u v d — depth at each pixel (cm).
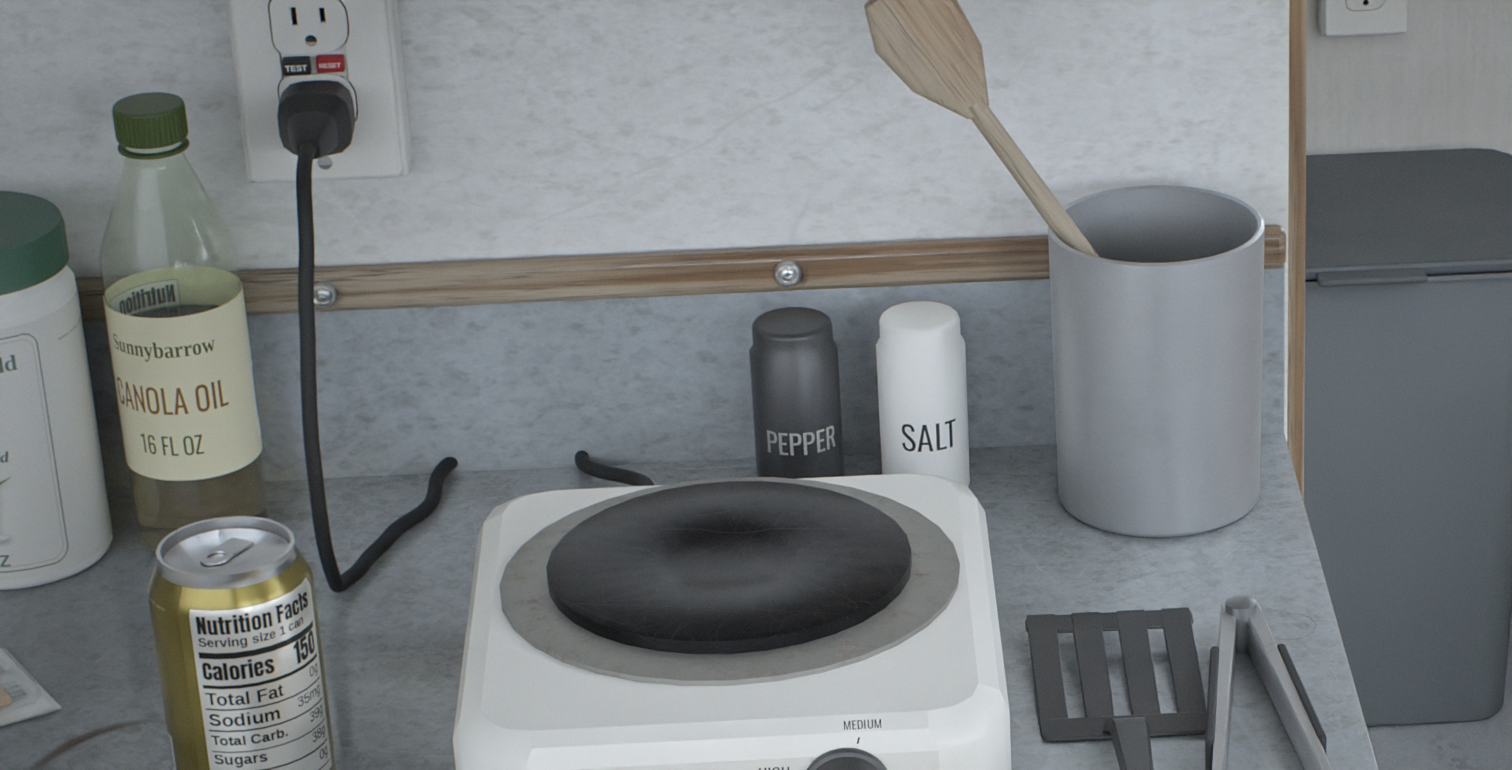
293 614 169.2
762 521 181.7
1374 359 350.5
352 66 191.3
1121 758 174.1
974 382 204.3
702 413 204.1
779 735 167.7
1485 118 370.5
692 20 195.1
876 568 177.4
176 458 193.6
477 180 198.1
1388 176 362.5
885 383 198.2
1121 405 193.3
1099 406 193.9
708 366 202.9
